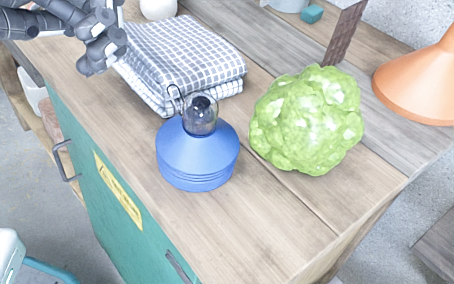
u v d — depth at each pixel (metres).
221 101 0.579
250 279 0.390
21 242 0.650
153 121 0.531
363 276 1.191
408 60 0.609
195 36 0.575
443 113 0.583
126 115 0.533
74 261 1.239
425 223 0.919
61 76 0.573
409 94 0.591
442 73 0.575
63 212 1.352
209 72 0.519
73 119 0.674
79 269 1.223
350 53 0.715
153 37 0.568
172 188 0.456
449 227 0.747
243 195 0.461
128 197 0.603
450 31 0.559
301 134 0.412
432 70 0.578
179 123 0.448
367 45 0.740
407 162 0.533
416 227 0.945
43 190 1.405
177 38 0.565
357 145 0.546
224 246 0.412
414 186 0.895
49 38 0.634
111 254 1.060
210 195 0.455
